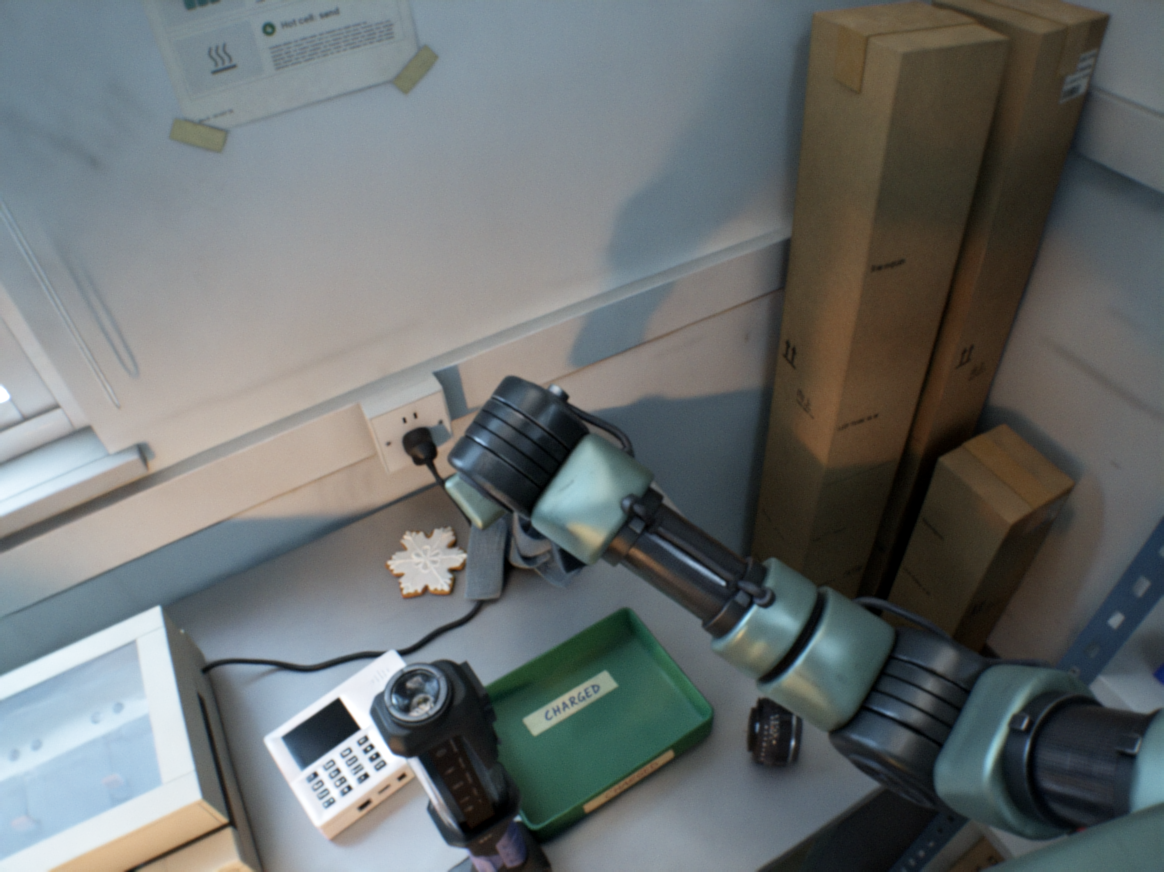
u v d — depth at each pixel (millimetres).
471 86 705
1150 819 108
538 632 832
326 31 608
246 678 809
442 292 834
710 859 656
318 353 802
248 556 919
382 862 669
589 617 841
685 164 887
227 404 781
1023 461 1110
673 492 1288
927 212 833
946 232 866
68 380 675
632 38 752
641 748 730
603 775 714
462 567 894
